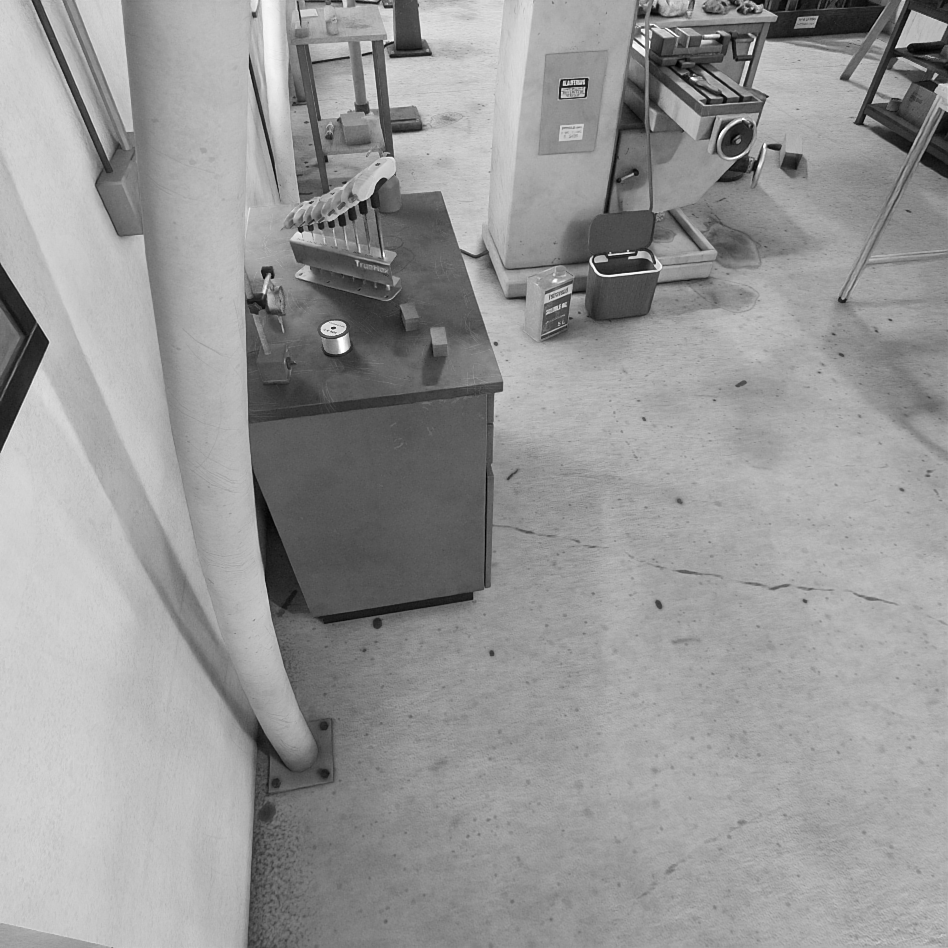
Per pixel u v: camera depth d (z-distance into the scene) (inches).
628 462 89.79
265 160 126.44
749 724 65.08
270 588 76.17
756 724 65.07
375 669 69.24
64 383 35.77
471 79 201.73
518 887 55.66
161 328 24.49
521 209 108.49
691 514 83.47
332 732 64.59
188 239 21.47
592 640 71.44
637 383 101.35
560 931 53.54
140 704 39.63
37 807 28.27
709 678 68.39
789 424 94.86
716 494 85.75
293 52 177.96
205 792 48.38
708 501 84.94
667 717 65.59
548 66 92.66
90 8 47.13
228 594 37.43
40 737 29.18
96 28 47.76
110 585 37.88
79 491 35.77
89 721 33.50
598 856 57.22
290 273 59.14
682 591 75.65
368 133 141.24
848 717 65.51
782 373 102.88
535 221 110.60
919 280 121.40
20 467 30.52
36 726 28.99
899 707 66.19
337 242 56.01
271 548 80.09
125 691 37.91
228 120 19.56
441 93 193.07
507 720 65.46
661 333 110.32
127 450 42.89
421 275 58.81
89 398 38.50
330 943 53.05
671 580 76.68
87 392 38.35
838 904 54.73
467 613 73.79
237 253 23.13
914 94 158.93
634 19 92.54
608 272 112.79
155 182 20.25
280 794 60.81
